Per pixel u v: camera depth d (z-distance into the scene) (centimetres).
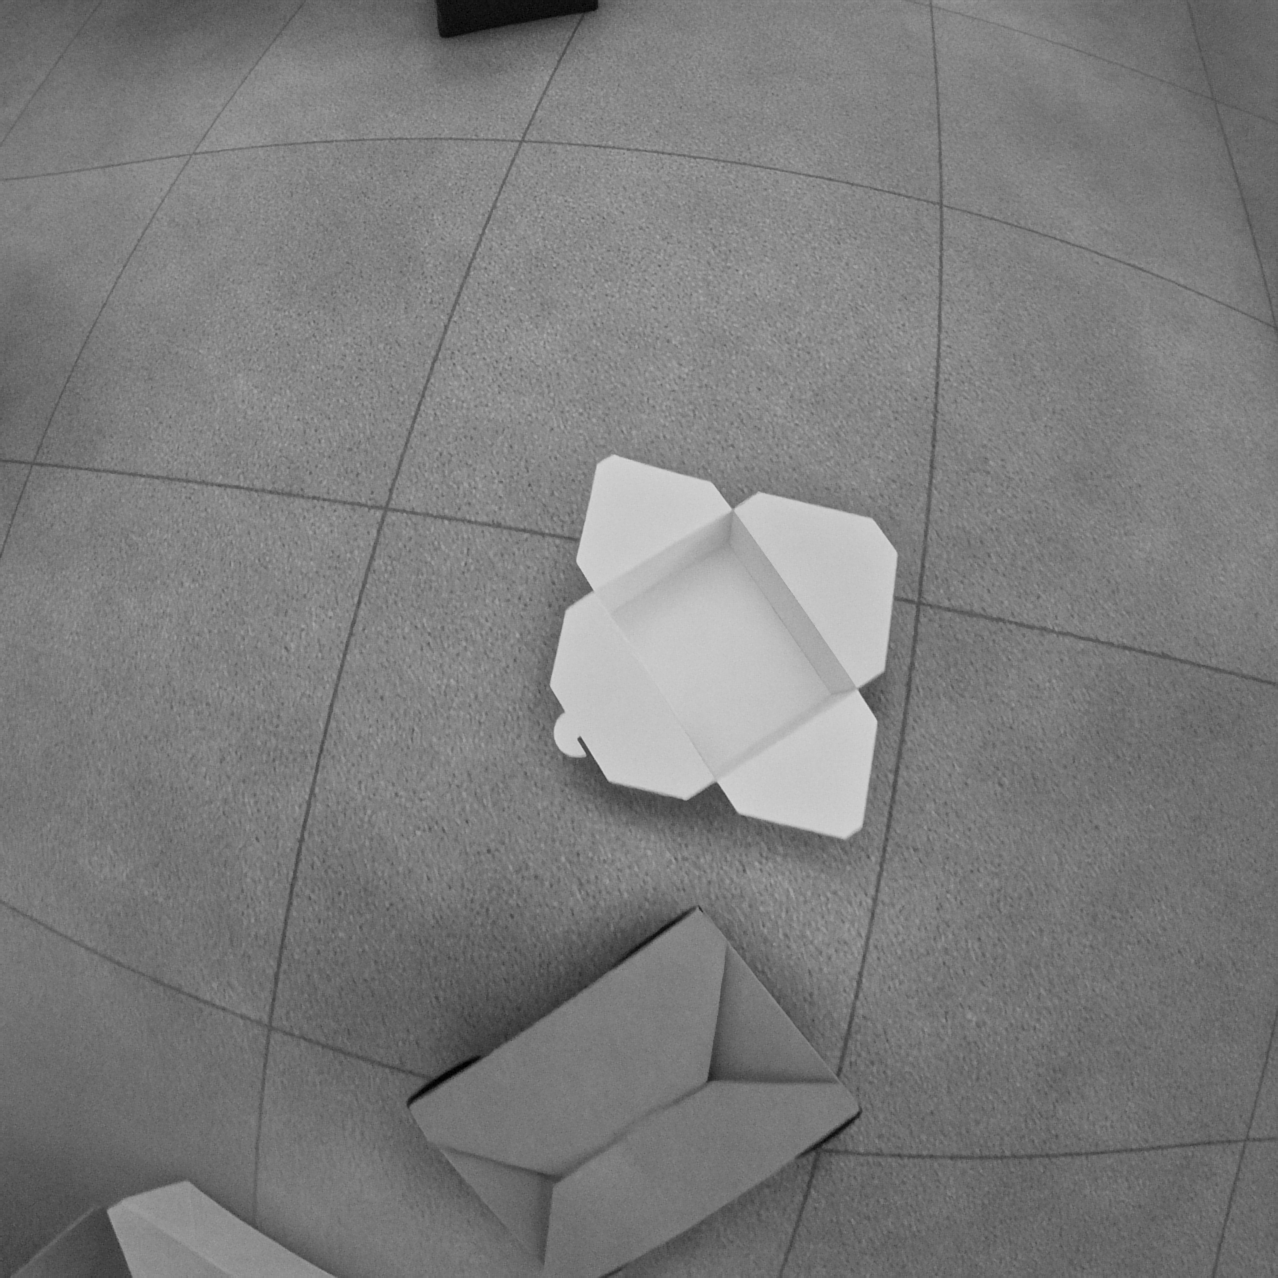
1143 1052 50.4
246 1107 50.8
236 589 59.6
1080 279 65.0
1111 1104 49.6
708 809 55.5
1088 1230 47.0
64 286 67.9
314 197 68.4
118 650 58.7
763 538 54.9
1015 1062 50.9
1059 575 58.7
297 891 54.6
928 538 59.5
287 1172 49.7
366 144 69.9
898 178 67.5
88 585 60.0
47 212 71.1
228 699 57.7
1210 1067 49.6
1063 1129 49.4
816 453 61.1
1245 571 58.6
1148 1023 51.0
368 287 65.4
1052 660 57.3
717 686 57.2
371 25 75.4
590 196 67.1
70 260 68.8
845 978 52.8
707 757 56.2
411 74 72.4
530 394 62.6
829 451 61.1
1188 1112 48.9
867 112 69.7
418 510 60.6
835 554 53.9
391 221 67.1
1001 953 52.8
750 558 57.4
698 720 56.7
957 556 59.1
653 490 55.9
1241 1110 48.4
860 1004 52.4
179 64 76.3
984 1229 47.8
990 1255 47.1
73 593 59.9
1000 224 66.3
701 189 67.1
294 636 58.7
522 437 61.8
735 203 66.7
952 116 69.9
